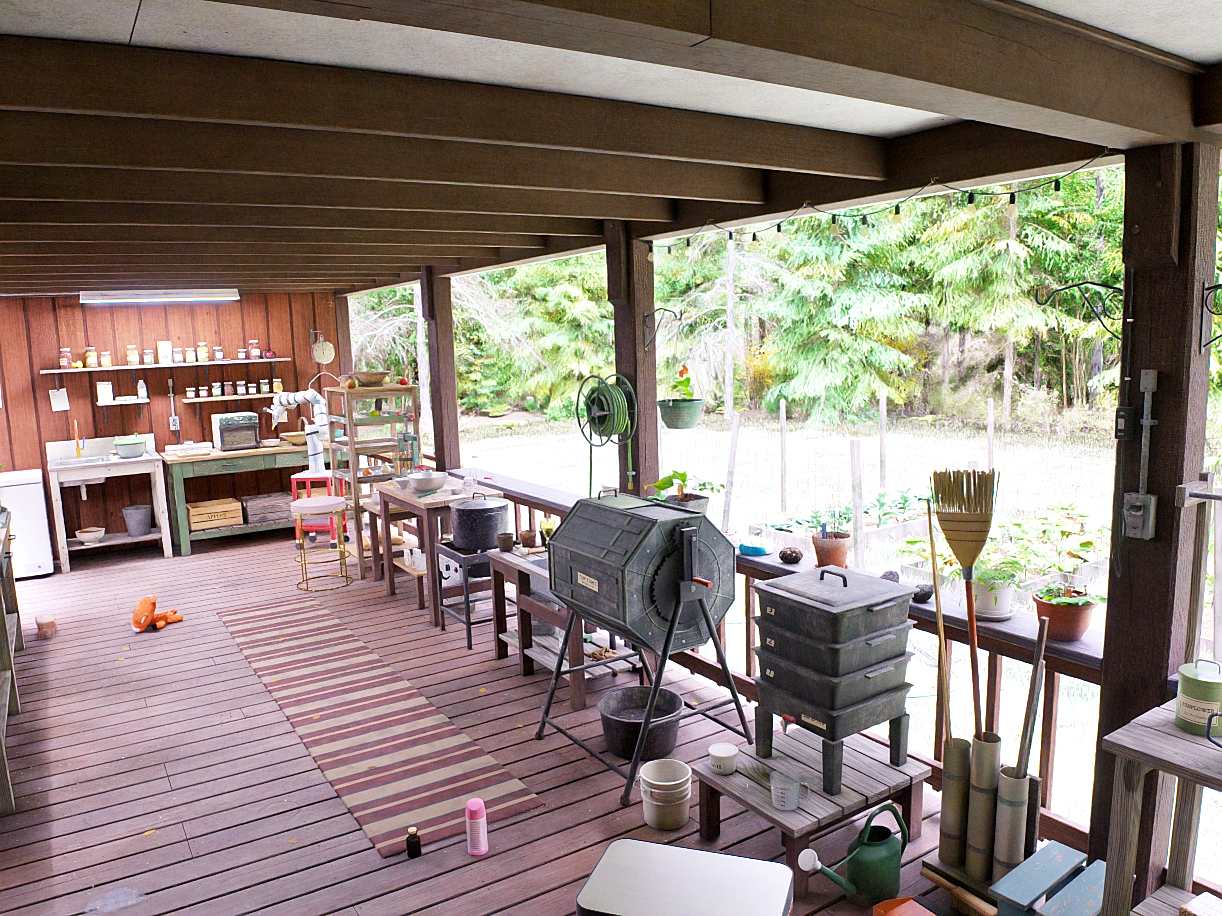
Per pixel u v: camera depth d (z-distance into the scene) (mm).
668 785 3163
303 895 2871
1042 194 20298
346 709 4328
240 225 3610
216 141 2429
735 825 3212
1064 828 2811
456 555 5136
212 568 7188
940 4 1617
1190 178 2201
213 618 5857
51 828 3277
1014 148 2611
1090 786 5038
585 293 26577
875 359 24365
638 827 3231
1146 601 2420
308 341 8580
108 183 2814
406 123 2104
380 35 1816
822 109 2580
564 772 3654
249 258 5335
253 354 8146
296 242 4316
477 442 23082
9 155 2169
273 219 3675
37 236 3721
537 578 4537
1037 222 21303
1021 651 2886
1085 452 17757
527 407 29380
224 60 1873
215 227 4108
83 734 4107
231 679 4778
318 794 3520
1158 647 2404
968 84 1684
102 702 4484
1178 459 2308
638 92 2343
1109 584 2507
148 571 7147
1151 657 2423
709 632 3530
